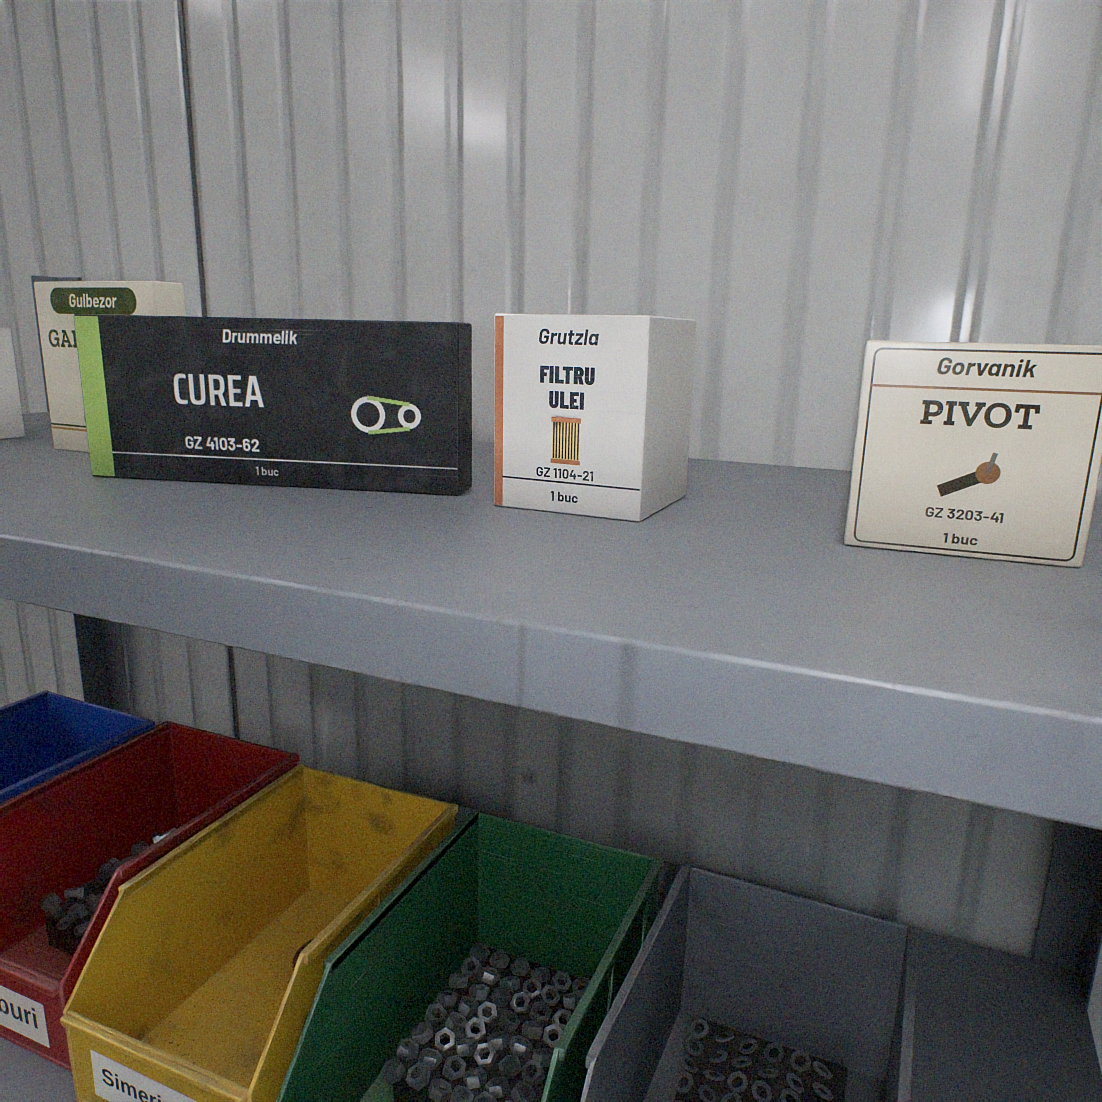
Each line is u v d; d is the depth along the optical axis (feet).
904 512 1.344
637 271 2.361
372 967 1.785
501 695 1.022
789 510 1.666
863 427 1.337
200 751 2.598
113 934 1.832
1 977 1.896
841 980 1.869
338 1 2.543
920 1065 1.938
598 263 2.400
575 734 2.774
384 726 3.094
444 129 2.497
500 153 2.445
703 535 1.439
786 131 2.134
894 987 1.822
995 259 2.014
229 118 2.788
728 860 2.650
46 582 1.319
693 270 2.300
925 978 2.203
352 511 1.566
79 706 2.763
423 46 2.467
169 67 2.839
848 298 2.161
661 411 1.560
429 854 1.991
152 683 3.553
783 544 1.389
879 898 2.479
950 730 0.821
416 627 1.051
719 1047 1.839
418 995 1.991
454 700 2.941
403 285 2.665
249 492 1.723
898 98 2.021
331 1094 1.697
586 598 1.081
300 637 1.132
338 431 1.740
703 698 0.917
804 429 2.274
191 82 2.817
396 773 3.121
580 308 2.450
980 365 1.262
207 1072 1.609
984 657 0.909
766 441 2.321
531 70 2.357
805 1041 1.940
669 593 1.110
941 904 2.409
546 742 2.826
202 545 1.299
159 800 2.624
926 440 1.310
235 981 2.123
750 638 0.951
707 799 2.633
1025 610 1.073
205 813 2.138
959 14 1.938
